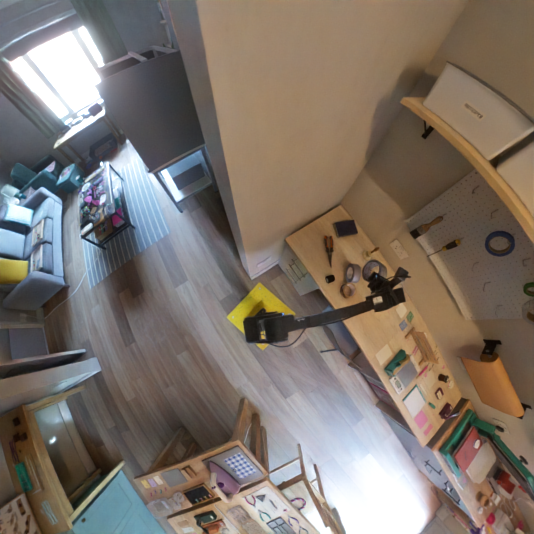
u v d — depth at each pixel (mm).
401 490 939
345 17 158
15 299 1104
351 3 136
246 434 1312
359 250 1178
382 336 982
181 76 807
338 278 1112
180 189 1939
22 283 1134
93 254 1901
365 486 1015
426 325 992
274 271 1880
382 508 874
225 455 708
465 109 235
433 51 267
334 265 1140
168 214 2096
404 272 534
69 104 1716
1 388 477
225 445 745
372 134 611
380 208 980
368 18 164
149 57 936
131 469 1041
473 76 176
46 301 1643
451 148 434
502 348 470
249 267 1390
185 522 499
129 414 1294
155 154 1224
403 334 979
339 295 1076
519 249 329
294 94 294
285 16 141
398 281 551
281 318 465
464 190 456
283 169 538
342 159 687
